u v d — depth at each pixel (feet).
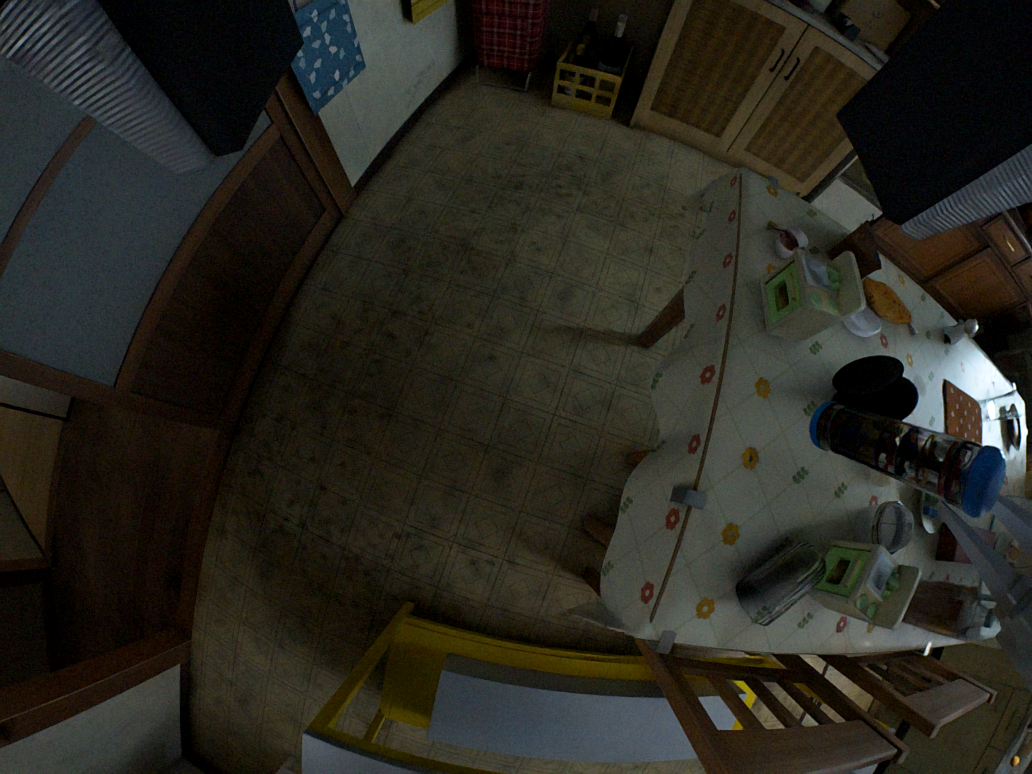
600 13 3.680
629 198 4.276
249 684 2.766
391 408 3.563
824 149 3.385
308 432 3.454
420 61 3.640
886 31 1.672
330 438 3.460
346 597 3.143
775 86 2.948
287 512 3.269
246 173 2.320
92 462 3.065
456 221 4.041
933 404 1.473
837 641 1.171
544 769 2.822
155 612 2.784
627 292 3.978
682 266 4.110
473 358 3.716
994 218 2.246
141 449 3.212
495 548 3.357
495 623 3.200
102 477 3.049
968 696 0.751
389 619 3.132
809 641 1.172
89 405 3.219
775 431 1.358
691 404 1.544
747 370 1.403
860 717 0.989
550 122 4.513
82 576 2.654
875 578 0.974
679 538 1.263
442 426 3.561
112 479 3.070
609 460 3.593
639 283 4.014
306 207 3.361
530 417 3.631
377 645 2.134
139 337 1.881
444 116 4.444
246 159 2.237
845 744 0.797
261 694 2.756
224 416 3.182
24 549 2.205
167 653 2.329
